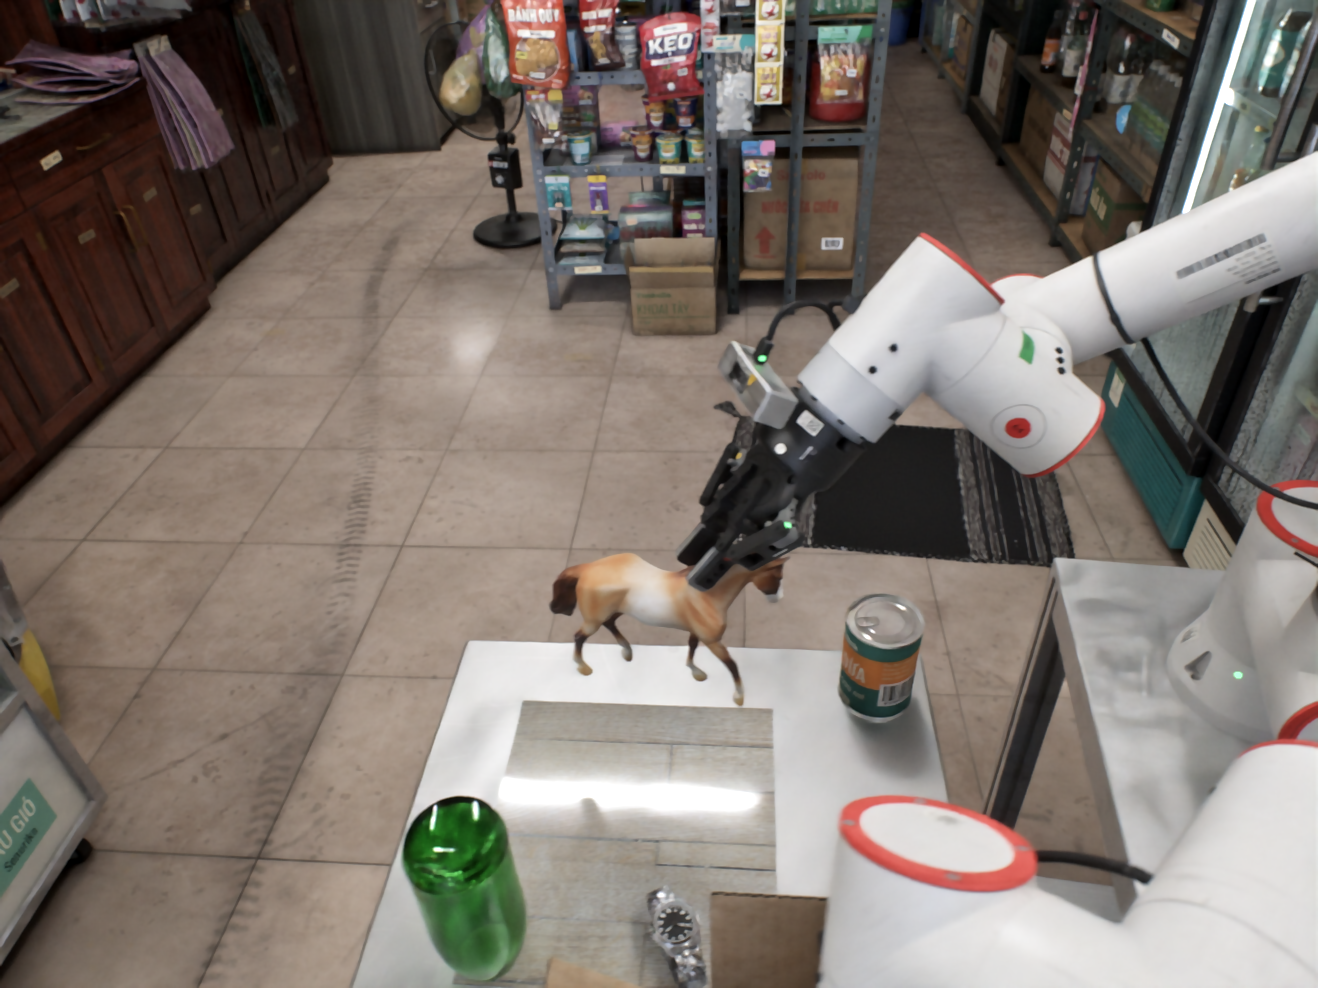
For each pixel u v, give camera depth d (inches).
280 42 168.21
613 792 34.97
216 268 151.87
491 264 152.83
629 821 33.94
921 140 195.37
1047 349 26.88
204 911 63.89
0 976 60.91
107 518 101.14
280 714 77.70
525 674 40.10
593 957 30.00
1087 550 89.37
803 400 27.12
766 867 32.23
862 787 34.75
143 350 124.62
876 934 14.08
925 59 253.13
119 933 62.90
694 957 27.61
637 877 32.16
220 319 140.72
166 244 129.39
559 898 31.67
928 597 85.23
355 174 195.11
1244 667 33.16
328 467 107.08
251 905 64.08
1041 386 25.82
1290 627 28.04
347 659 82.43
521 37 110.82
